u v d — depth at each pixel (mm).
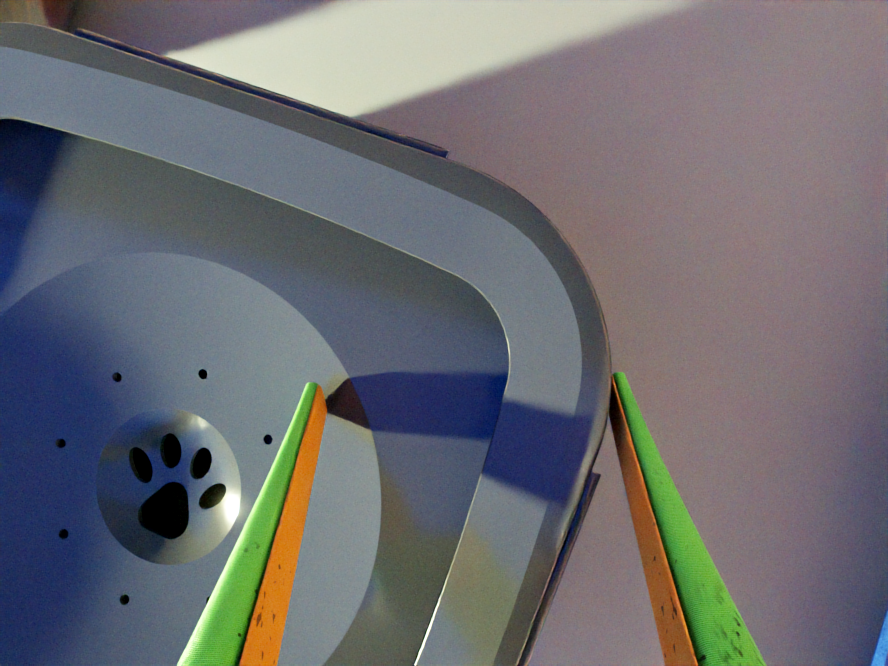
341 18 298
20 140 206
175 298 203
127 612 210
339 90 298
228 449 209
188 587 209
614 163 280
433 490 187
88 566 213
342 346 191
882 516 264
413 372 188
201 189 198
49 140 205
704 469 274
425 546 187
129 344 209
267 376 201
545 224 169
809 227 269
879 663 994
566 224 283
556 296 169
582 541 281
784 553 269
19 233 206
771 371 271
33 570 212
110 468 216
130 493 218
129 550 213
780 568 270
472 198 172
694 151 275
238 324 201
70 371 212
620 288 279
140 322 207
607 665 279
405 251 179
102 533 214
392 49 294
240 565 138
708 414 274
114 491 216
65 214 204
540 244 169
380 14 295
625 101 280
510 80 287
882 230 265
